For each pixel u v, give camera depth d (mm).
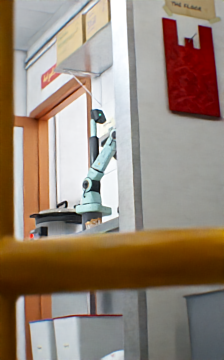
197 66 2601
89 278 1009
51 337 4023
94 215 3813
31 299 5461
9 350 1024
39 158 5782
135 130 2438
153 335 2301
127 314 2352
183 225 2439
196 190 2493
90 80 4962
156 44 2555
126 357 2335
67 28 4663
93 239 1023
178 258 989
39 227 4269
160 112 2498
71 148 6088
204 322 2204
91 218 3808
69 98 5398
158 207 2412
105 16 4207
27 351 5356
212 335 2166
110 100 4691
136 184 2394
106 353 3767
